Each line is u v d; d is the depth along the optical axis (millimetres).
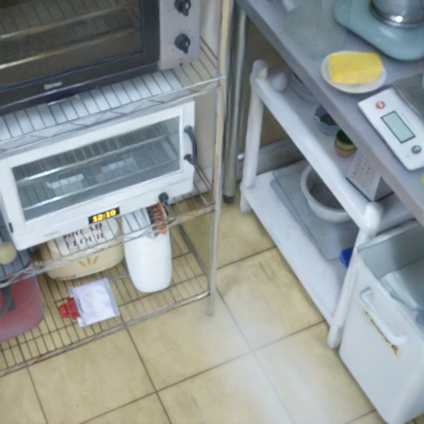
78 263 2064
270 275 2329
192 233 2427
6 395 2054
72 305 2042
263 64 2015
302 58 1595
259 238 2420
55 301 2076
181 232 2274
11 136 1385
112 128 1546
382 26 1614
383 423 2026
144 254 1951
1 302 1838
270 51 2206
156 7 1358
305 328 2210
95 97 1591
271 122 2450
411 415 1891
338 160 1848
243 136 2439
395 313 1644
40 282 2293
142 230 1899
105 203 1711
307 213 2280
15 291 1846
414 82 1484
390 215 1739
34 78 1361
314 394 2076
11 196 1559
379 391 1884
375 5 1639
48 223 1673
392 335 1632
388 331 1638
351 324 1885
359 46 1625
